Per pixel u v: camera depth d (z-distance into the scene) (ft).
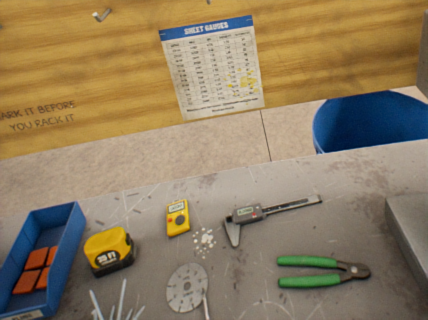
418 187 2.881
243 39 2.553
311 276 2.401
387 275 2.397
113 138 8.129
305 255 2.512
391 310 2.247
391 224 2.544
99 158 7.671
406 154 3.151
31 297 2.603
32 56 2.467
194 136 7.785
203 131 7.876
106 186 7.013
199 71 2.645
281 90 2.801
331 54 2.685
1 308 2.526
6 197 7.209
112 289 2.560
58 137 2.803
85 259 2.769
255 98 2.811
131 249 2.672
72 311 2.494
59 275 2.584
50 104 2.658
